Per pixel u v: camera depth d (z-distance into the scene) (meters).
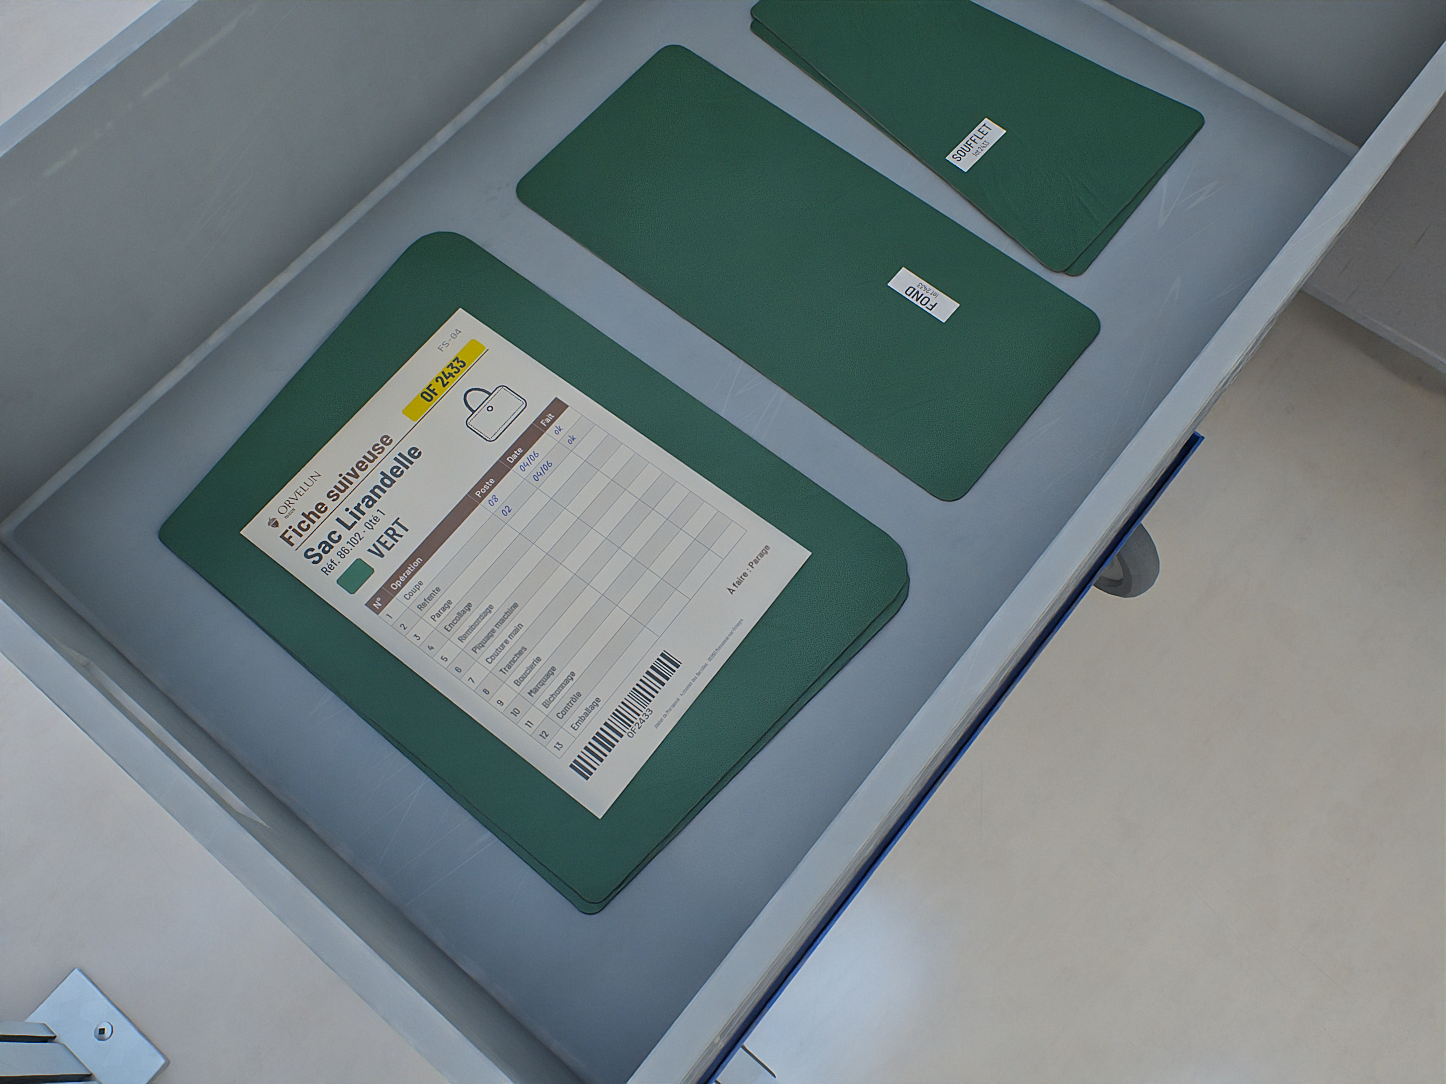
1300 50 0.627
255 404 0.598
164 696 0.531
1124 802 1.000
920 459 0.585
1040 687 1.036
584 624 0.554
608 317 0.615
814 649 0.550
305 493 0.578
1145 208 0.637
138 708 0.433
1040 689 1.035
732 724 0.537
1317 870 0.980
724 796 0.528
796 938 0.507
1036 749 1.017
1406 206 0.925
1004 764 1.012
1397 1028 0.937
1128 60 0.672
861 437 0.589
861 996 0.948
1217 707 1.029
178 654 0.553
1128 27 0.681
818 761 0.534
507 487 0.578
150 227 0.536
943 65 0.669
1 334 0.508
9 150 0.461
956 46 0.673
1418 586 1.066
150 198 0.527
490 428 0.589
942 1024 0.940
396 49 0.590
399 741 0.535
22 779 1.012
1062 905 0.972
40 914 0.973
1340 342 1.154
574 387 0.598
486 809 0.525
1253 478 1.104
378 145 0.621
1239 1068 0.928
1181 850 0.986
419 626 0.554
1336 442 1.117
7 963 0.960
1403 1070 0.927
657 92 0.665
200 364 0.607
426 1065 0.932
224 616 0.559
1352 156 0.648
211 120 0.527
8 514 0.573
